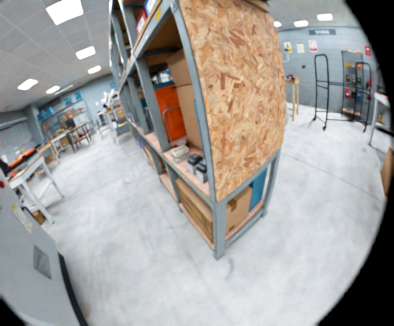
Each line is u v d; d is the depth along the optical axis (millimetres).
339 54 924
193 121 725
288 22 2588
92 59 3957
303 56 1909
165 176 1473
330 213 479
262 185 763
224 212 486
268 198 733
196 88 296
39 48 1531
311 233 485
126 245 919
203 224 700
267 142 464
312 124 1607
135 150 2719
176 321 364
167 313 417
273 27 326
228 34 257
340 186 560
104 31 2479
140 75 685
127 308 450
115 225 1134
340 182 586
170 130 989
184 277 620
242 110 344
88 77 5979
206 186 514
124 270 714
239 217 714
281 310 213
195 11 208
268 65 355
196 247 799
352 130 910
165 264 730
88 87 7032
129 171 2022
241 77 311
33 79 2500
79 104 7077
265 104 393
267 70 358
